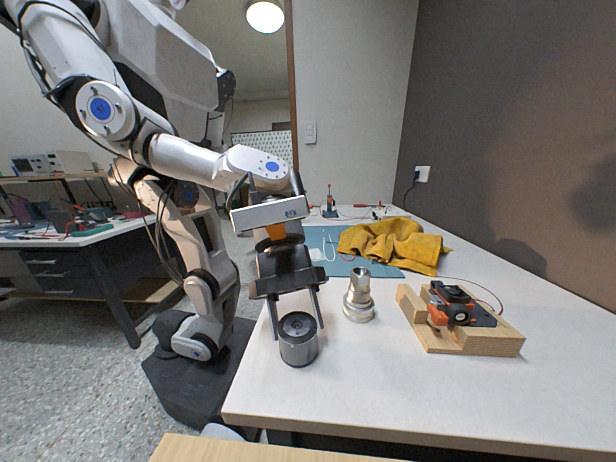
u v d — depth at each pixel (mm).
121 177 584
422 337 265
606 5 312
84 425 792
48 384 959
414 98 939
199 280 622
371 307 302
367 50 974
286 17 952
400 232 574
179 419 758
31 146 1348
